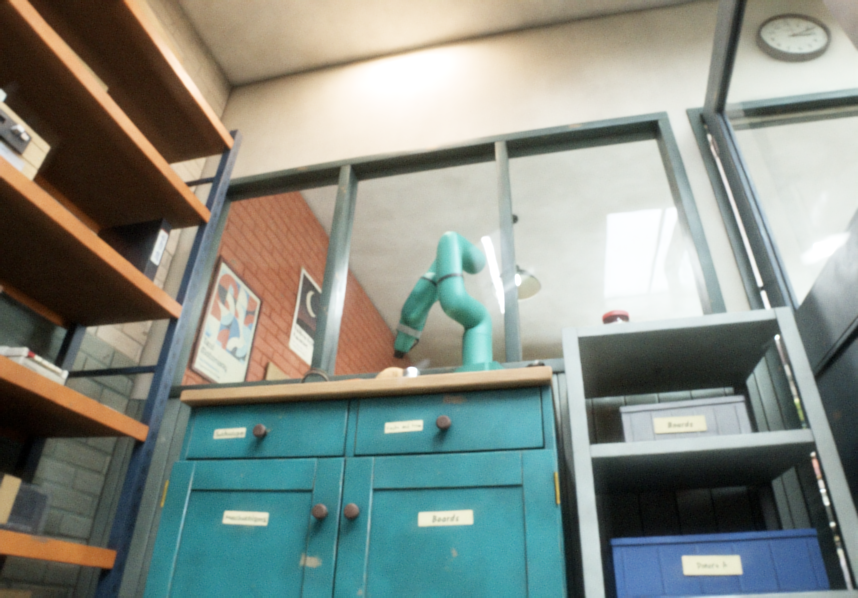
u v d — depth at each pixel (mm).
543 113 2309
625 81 2303
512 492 1057
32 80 1360
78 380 1807
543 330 5452
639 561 1039
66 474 1713
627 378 1469
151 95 1841
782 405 1484
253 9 2575
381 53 2793
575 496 1448
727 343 1278
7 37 1247
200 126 1966
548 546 986
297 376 3443
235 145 2057
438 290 1459
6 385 1182
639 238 4120
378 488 1115
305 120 2656
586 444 1126
